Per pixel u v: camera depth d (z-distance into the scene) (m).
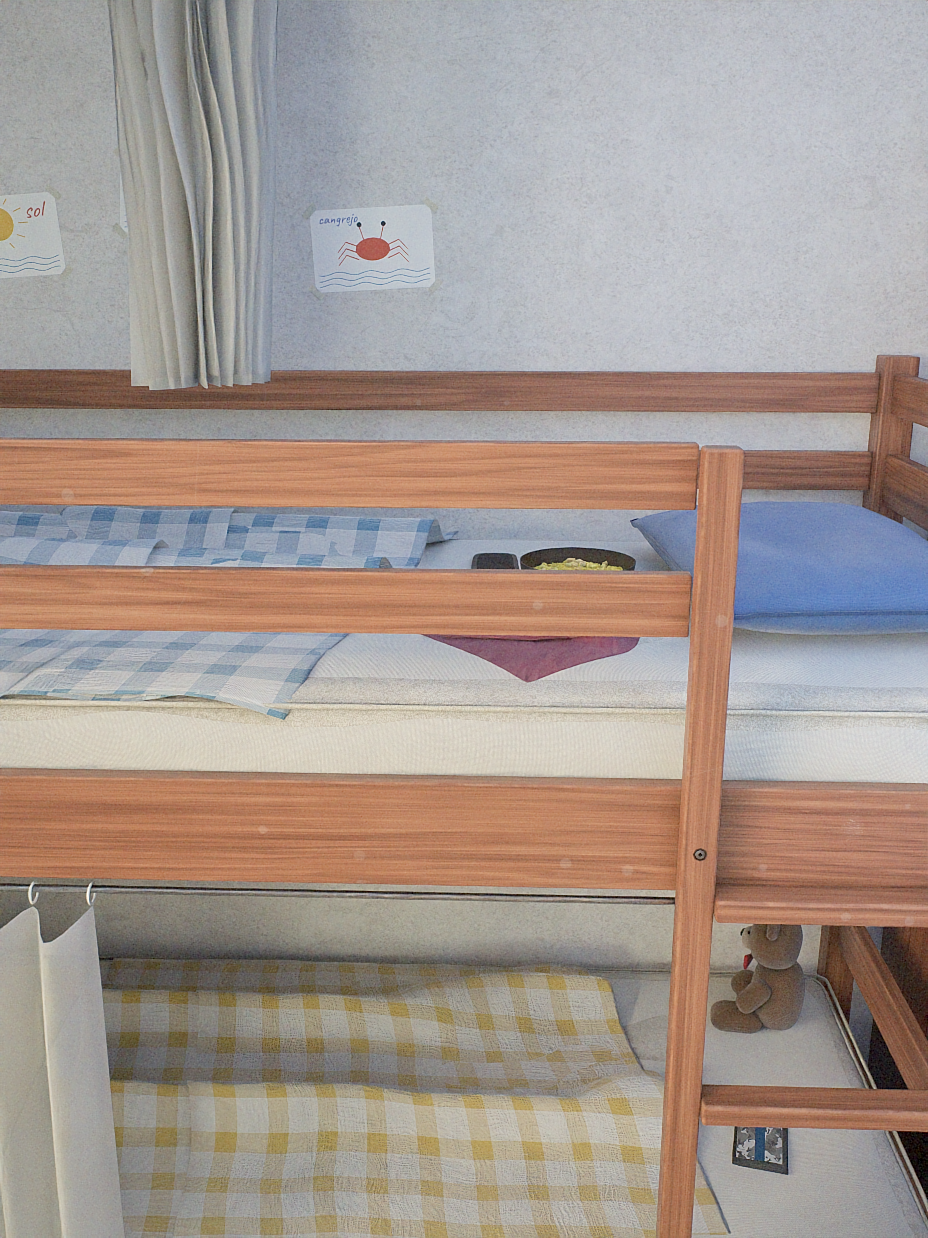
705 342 2.134
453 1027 2.165
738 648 1.506
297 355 2.169
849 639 1.546
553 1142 1.896
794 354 2.134
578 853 1.358
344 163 2.074
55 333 2.176
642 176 2.060
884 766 1.345
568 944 2.488
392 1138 1.911
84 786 1.359
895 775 1.346
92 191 2.103
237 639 1.535
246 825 1.365
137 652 1.481
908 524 2.212
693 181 2.059
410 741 1.361
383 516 2.247
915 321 2.110
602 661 1.450
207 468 1.252
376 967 2.411
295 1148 1.900
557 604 1.279
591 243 2.095
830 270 2.091
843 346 2.127
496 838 1.357
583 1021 2.214
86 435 2.226
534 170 2.065
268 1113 1.926
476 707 1.351
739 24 1.988
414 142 2.060
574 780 1.349
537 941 2.489
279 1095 1.936
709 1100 1.405
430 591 1.280
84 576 1.291
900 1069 2.002
